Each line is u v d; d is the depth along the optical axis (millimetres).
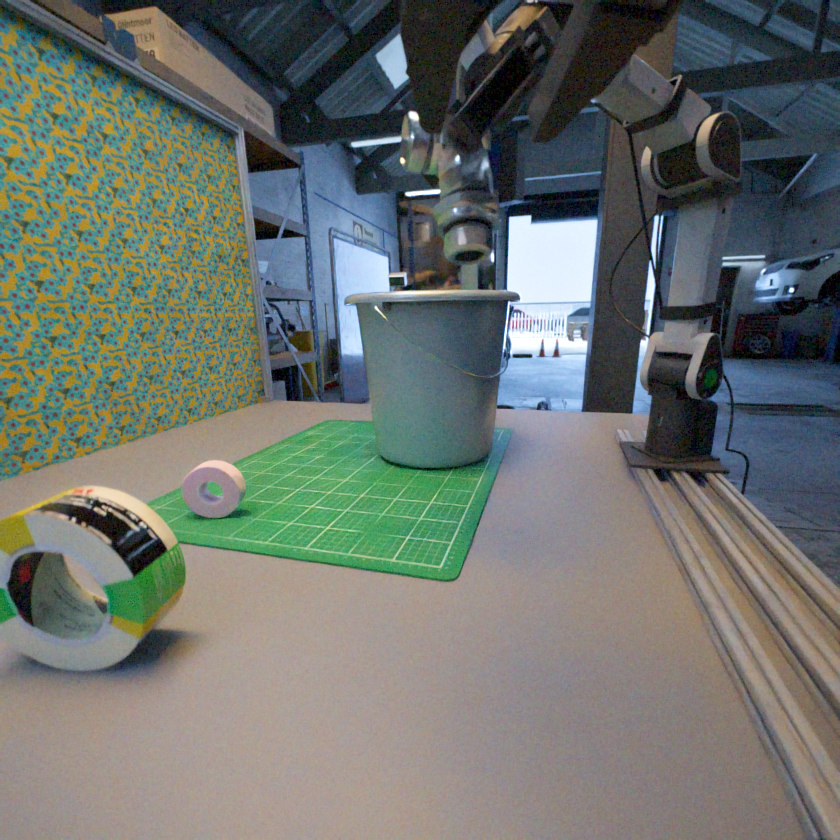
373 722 274
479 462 745
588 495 609
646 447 694
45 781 242
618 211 1614
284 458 787
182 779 242
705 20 6830
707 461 655
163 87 931
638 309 1685
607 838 211
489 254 375
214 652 334
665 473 667
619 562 444
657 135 541
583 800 228
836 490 2713
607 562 444
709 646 331
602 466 723
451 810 224
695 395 621
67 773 246
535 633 348
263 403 1324
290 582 421
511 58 351
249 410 1226
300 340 6126
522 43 342
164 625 365
